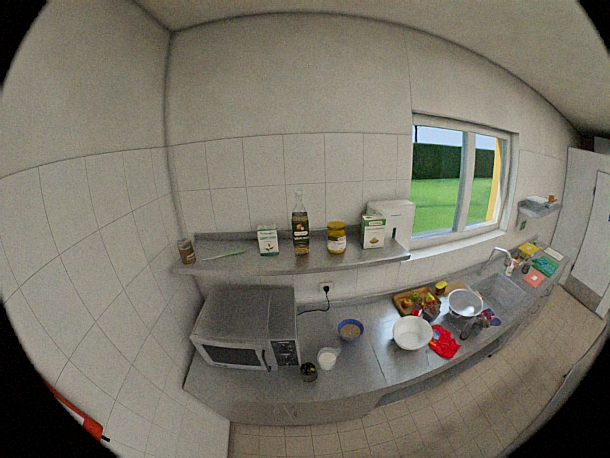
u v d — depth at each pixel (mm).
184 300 883
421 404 823
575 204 1150
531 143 1115
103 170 437
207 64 792
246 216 1003
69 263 243
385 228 965
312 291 1166
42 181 168
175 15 557
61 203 244
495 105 990
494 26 501
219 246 940
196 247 915
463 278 1259
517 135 1099
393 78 904
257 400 545
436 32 801
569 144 1253
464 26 635
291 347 701
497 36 573
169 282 786
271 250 867
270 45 806
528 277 951
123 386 223
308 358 810
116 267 456
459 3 463
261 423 710
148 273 640
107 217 451
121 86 467
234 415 642
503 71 922
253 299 921
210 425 525
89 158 364
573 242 1122
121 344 338
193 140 884
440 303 1030
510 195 1257
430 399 841
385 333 929
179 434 269
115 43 345
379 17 778
